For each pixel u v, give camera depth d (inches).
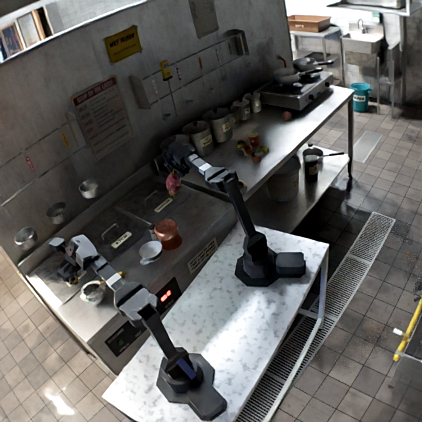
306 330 79.29
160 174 83.99
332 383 67.67
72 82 61.35
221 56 88.07
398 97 151.73
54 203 66.89
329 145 135.45
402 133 133.03
